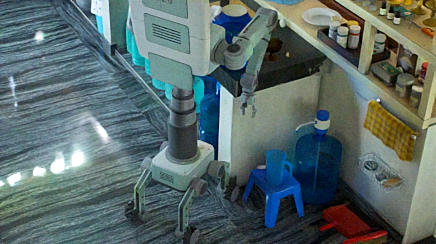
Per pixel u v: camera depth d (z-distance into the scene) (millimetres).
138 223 4436
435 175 4104
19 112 5325
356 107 4330
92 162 4888
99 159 4914
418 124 3847
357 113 4352
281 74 4305
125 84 5643
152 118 5296
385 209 4359
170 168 4208
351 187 4601
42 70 5780
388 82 4015
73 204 4559
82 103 5430
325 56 4403
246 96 4102
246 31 3877
